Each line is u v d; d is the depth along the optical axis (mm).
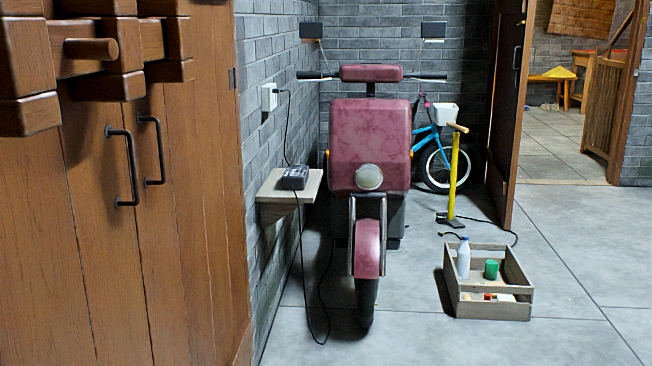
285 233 2389
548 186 3759
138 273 853
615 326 2062
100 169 726
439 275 2479
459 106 3694
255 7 1681
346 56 3657
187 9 845
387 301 2255
